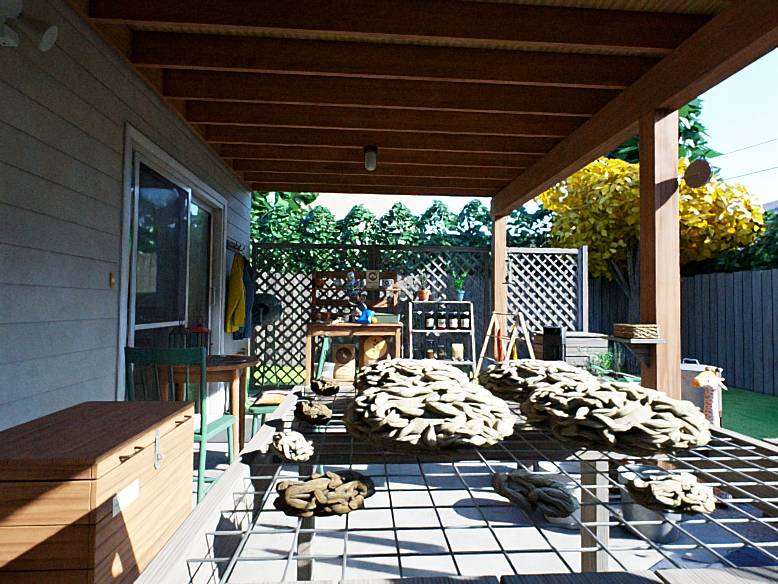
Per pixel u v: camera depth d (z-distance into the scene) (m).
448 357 5.589
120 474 1.471
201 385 2.173
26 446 1.432
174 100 3.136
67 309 2.079
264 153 4.202
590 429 0.684
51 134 1.957
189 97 2.971
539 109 3.137
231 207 4.654
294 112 3.422
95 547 1.337
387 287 5.377
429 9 2.269
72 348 2.117
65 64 2.045
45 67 1.912
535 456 0.869
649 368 2.521
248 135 3.795
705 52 2.139
